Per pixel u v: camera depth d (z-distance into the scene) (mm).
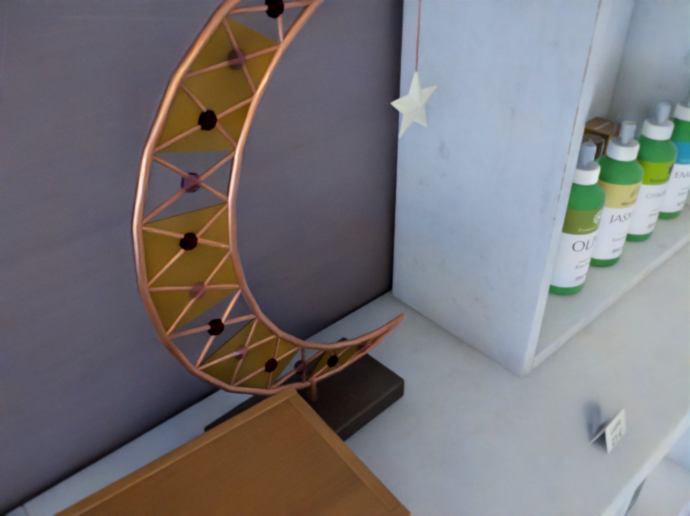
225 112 348
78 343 459
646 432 525
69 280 433
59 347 450
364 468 347
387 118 580
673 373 580
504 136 484
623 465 498
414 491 481
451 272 593
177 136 334
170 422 541
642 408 546
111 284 457
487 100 483
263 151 499
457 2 469
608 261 687
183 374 545
